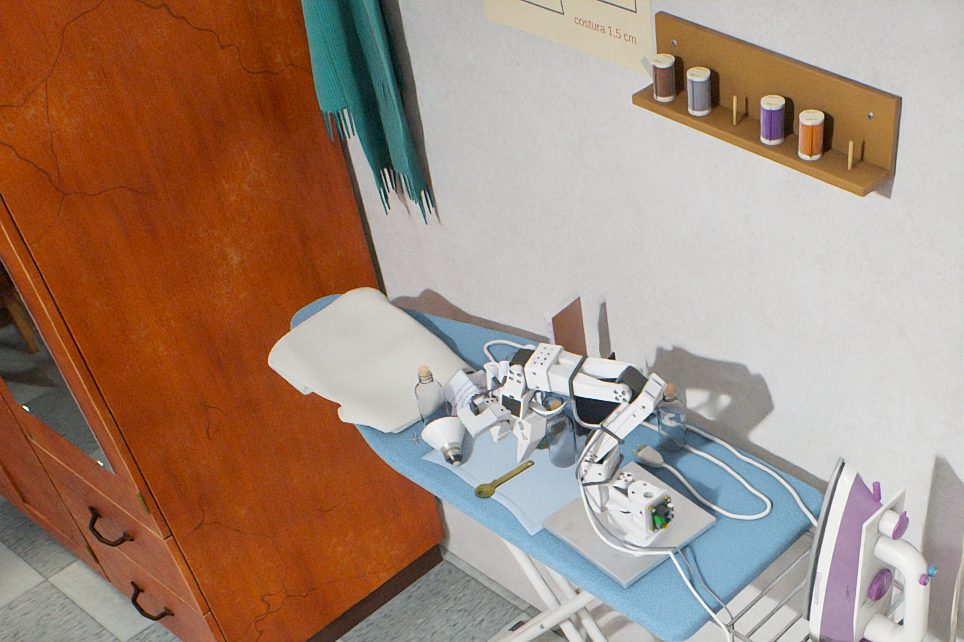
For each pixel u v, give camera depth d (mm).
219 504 2199
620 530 1642
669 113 1458
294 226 2040
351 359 1882
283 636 2488
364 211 2154
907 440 1630
